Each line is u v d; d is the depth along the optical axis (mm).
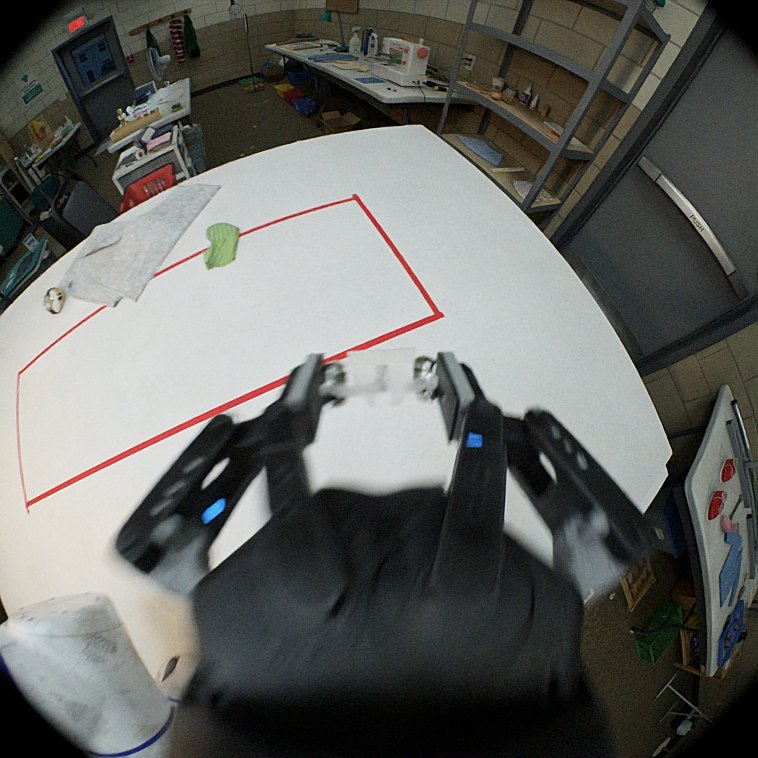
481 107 1315
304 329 457
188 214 524
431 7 920
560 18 493
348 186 598
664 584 984
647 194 871
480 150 1333
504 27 749
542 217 1459
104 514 299
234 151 1903
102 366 388
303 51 1527
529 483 81
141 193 862
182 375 406
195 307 451
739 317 581
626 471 426
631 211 1010
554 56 531
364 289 495
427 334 477
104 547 277
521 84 980
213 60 2207
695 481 519
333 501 60
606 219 1179
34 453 292
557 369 484
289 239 522
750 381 583
